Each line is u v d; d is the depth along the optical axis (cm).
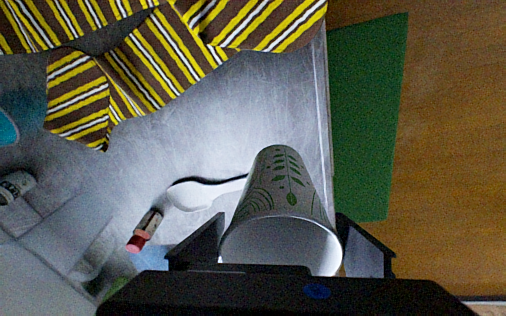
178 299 6.1
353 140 122.3
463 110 108.2
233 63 28.2
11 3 25.5
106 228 50.2
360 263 11.0
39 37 27.7
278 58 27.3
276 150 20.8
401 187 136.3
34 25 27.0
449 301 5.9
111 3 25.8
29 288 48.1
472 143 116.6
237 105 31.2
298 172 17.5
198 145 35.5
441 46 95.1
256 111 31.3
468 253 161.1
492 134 113.0
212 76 29.4
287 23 25.1
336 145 125.0
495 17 88.0
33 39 27.9
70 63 30.1
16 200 46.1
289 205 13.2
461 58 96.6
